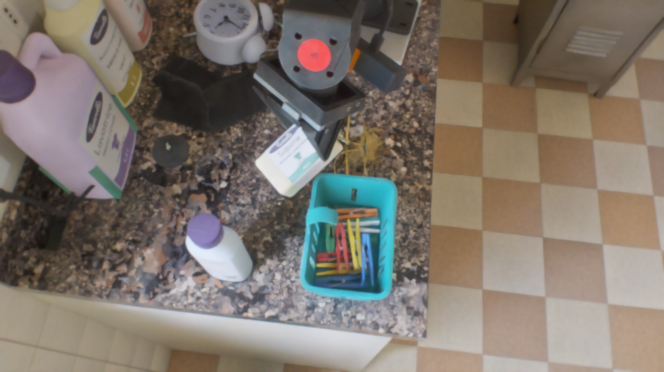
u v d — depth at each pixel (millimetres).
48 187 800
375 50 551
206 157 821
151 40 913
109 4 793
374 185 722
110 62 770
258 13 938
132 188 799
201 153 824
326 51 409
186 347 1424
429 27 927
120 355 1189
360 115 853
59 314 908
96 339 1061
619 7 1506
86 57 725
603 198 1765
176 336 1146
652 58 2005
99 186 744
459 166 1813
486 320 1600
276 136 837
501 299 1626
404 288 737
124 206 787
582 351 1563
